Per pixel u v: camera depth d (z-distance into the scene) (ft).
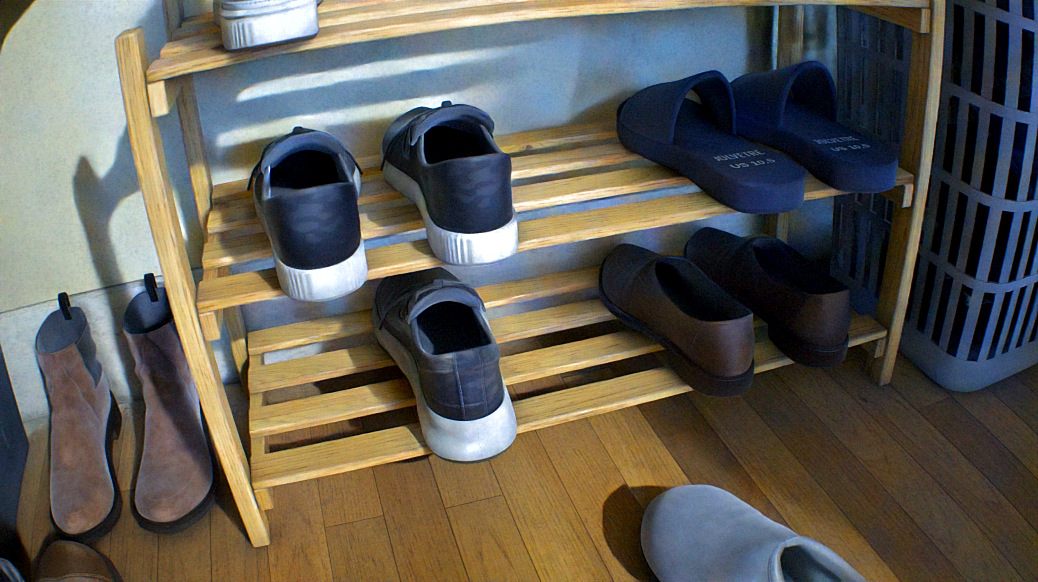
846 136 2.427
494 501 2.395
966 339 2.558
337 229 1.745
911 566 2.014
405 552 2.218
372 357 2.671
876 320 2.725
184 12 2.356
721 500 2.088
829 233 3.573
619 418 2.720
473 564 2.173
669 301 2.492
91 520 2.162
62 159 2.420
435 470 2.528
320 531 2.293
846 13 2.906
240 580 2.108
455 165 1.808
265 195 1.833
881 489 2.311
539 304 3.254
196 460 2.399
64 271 2.604
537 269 3.175
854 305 3.182
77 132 2.400
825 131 2.483
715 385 2.357
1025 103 2.612
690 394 2.815
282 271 1.800
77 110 2.365
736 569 1.832
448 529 2.297
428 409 2.198
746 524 1.948
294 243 1.723
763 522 1.938
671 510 2.100
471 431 2.128
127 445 2.642
